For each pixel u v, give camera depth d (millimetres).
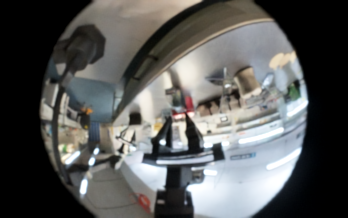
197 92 301
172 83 215
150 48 830
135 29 162
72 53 63
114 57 245
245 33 56
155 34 645
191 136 109
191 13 407
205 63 146
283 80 154
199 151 93
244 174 1356
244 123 2174
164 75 175
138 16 117
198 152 92
